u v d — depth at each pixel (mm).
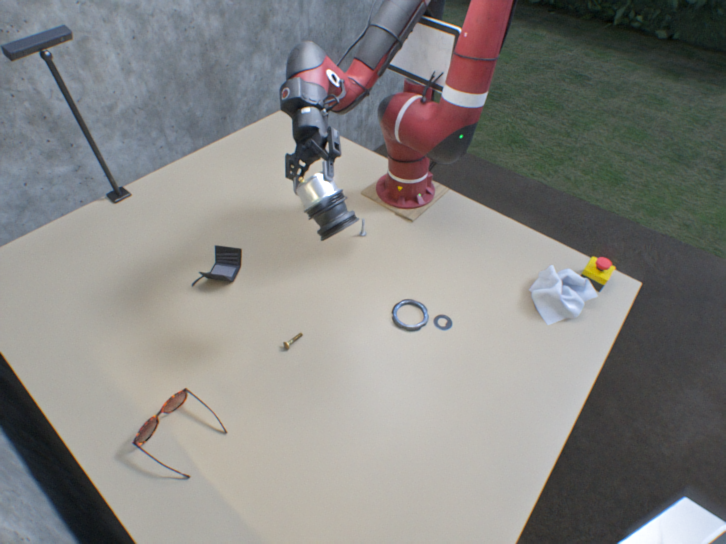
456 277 1207
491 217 1390
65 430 883
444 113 1012
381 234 1318
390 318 1104
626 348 2080
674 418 1843
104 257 1217
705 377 1984
